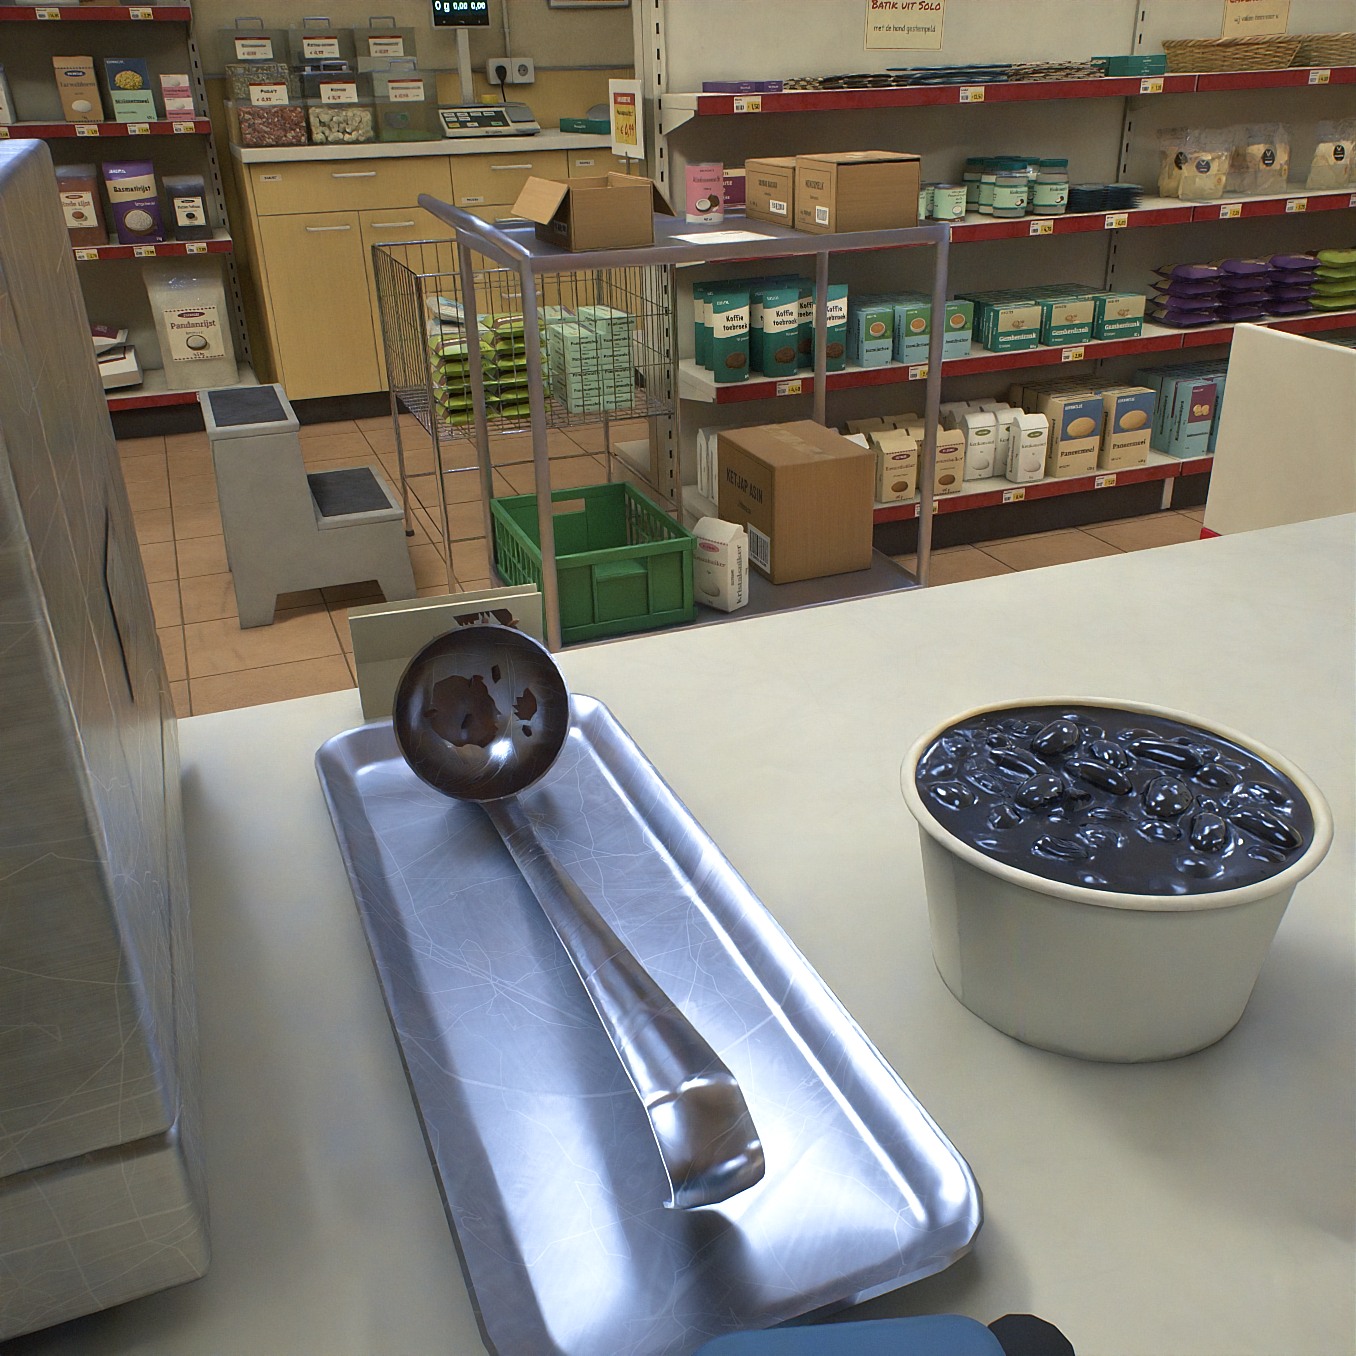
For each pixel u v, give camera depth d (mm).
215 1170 308
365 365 4535
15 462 200
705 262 2851
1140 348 3292
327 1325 270
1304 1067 331
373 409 4663
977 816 339
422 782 466
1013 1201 294
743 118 3018
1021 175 3147
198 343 4407
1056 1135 312
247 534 2849
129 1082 241
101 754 237
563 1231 286
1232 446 1597
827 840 430
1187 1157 305
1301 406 1479
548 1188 297
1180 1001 321
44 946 225
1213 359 3785
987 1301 271
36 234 307
